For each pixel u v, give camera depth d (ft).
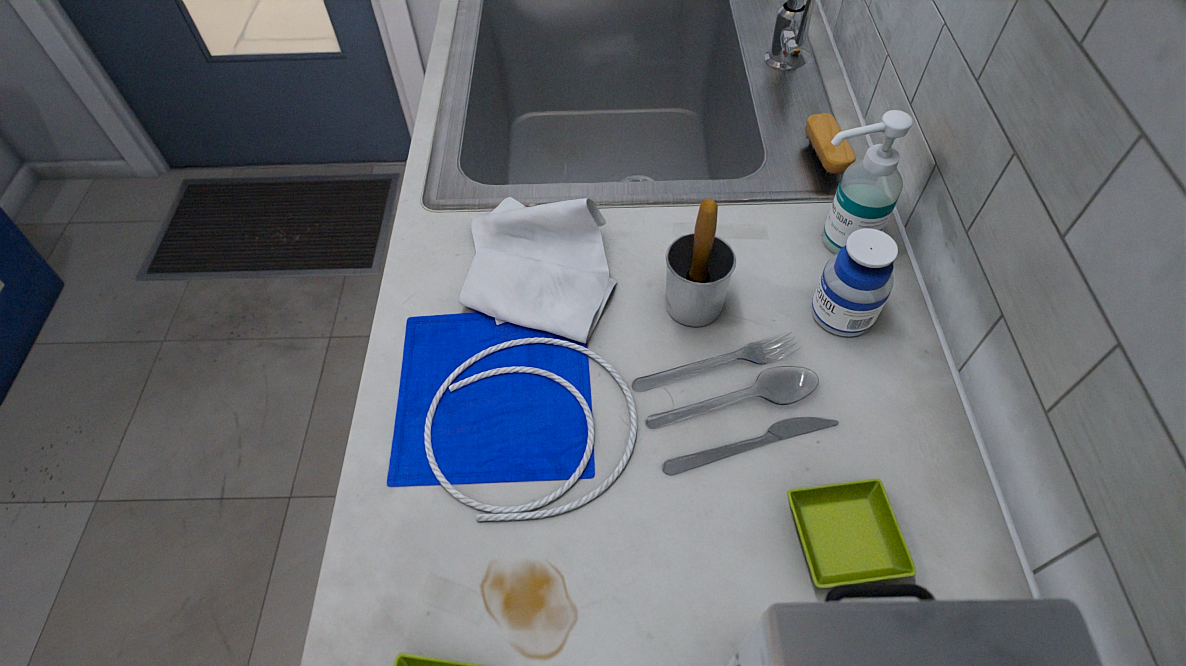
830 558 1.954
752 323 2.450
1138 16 1.501
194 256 6.677
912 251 2.607
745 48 3.392
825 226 2.618
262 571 4.941
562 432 2.218
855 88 3.141
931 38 2.426
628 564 1.976
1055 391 1.805
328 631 1.891
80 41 6.161
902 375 2.313
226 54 6.392
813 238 2.675
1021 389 1.950
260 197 7.126
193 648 4.655
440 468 2.155
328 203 7.052
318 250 6.682
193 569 4.960
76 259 6.717
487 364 2.372
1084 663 1.214
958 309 2.283
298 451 5.480
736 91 3.486
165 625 4.744
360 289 6.412
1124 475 1.572
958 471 2.113
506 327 2.460
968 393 2.233
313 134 7.073
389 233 6.813
